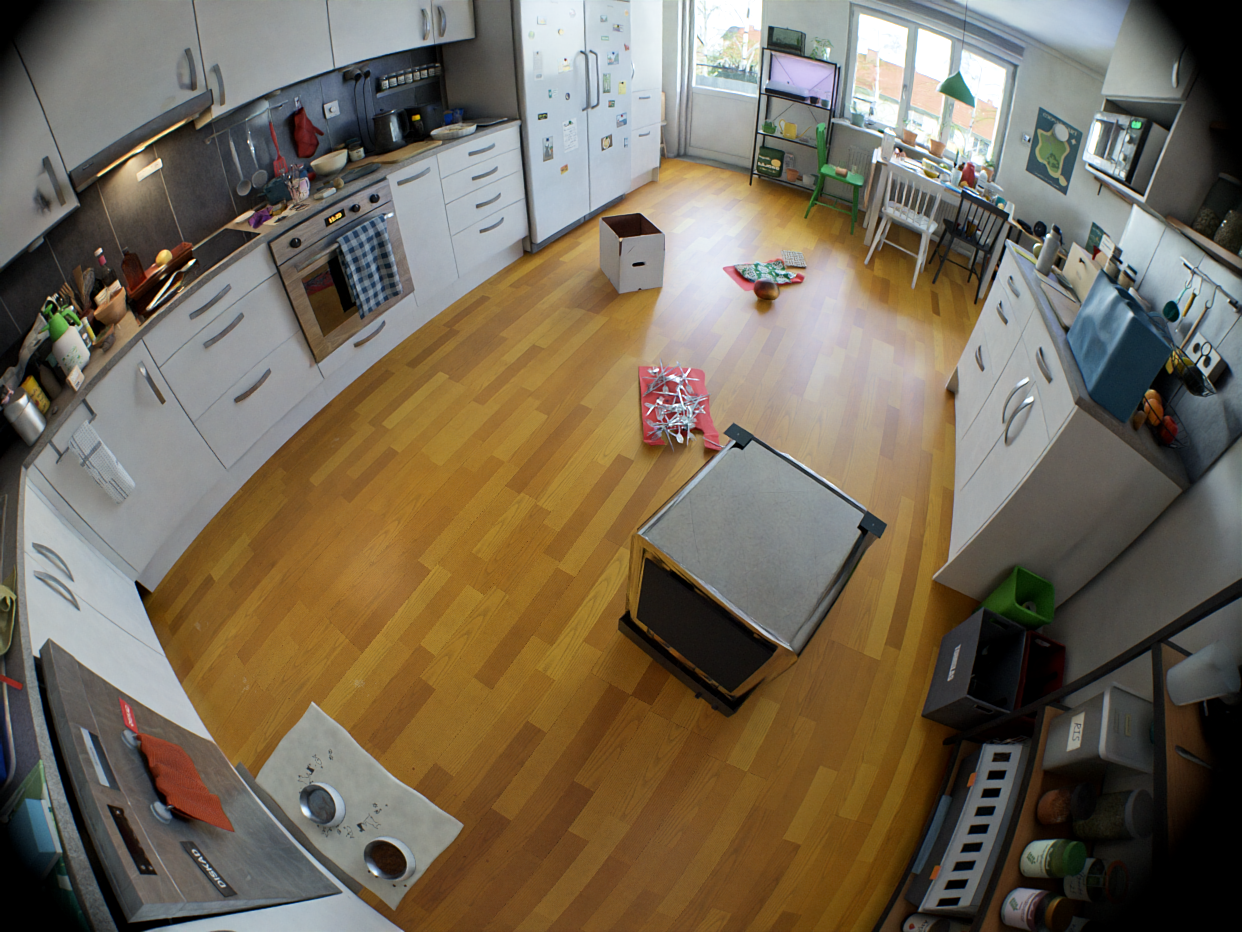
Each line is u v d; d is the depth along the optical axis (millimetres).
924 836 698
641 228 2567
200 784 511
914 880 600
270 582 1389
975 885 400
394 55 1765
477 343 2226
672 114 4014
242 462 1643
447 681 1214
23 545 448
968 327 2405
